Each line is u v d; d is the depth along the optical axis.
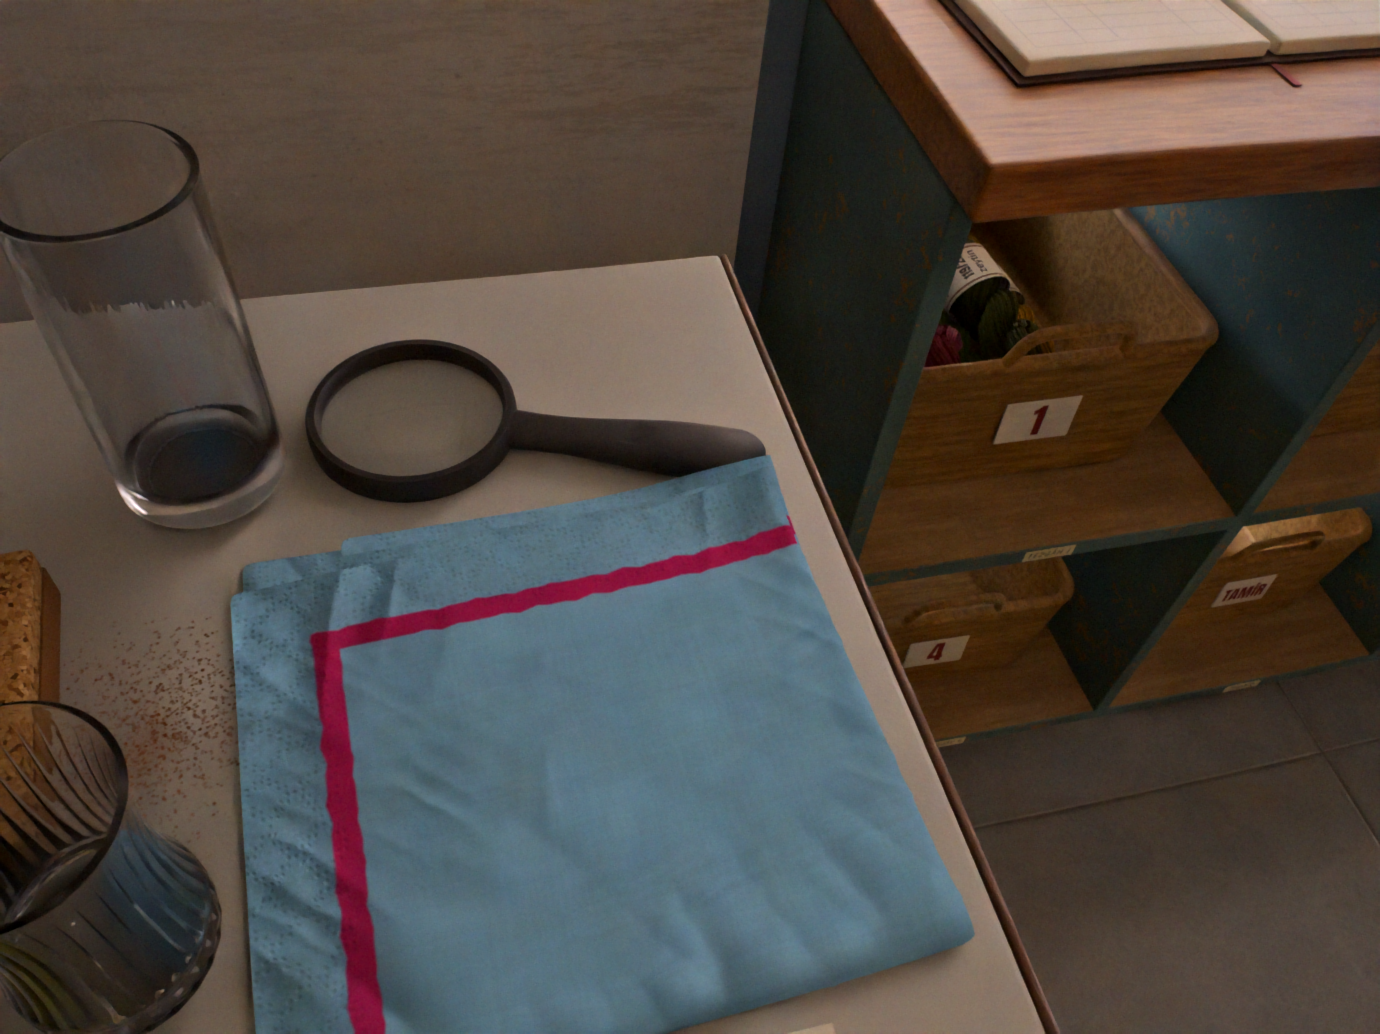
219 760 0.355
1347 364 0.881
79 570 0.399
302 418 0.454
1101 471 1.059
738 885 0.335
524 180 0.889
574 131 0.866
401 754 0.355
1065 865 1.294
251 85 0.779
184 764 0.353
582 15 0.796
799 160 0.897
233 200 0.844
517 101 0.836
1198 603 1.344
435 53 0.793
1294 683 1.478
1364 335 0.858
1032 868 1.289
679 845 0.341
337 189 0.857
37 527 0.410
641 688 0.376
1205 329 0.948
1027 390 0.936
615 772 0.356
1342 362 0.883
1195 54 0.690
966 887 0.343
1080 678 1.336
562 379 0.479
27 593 0.358
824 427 0.924
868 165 0.766
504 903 0.327
